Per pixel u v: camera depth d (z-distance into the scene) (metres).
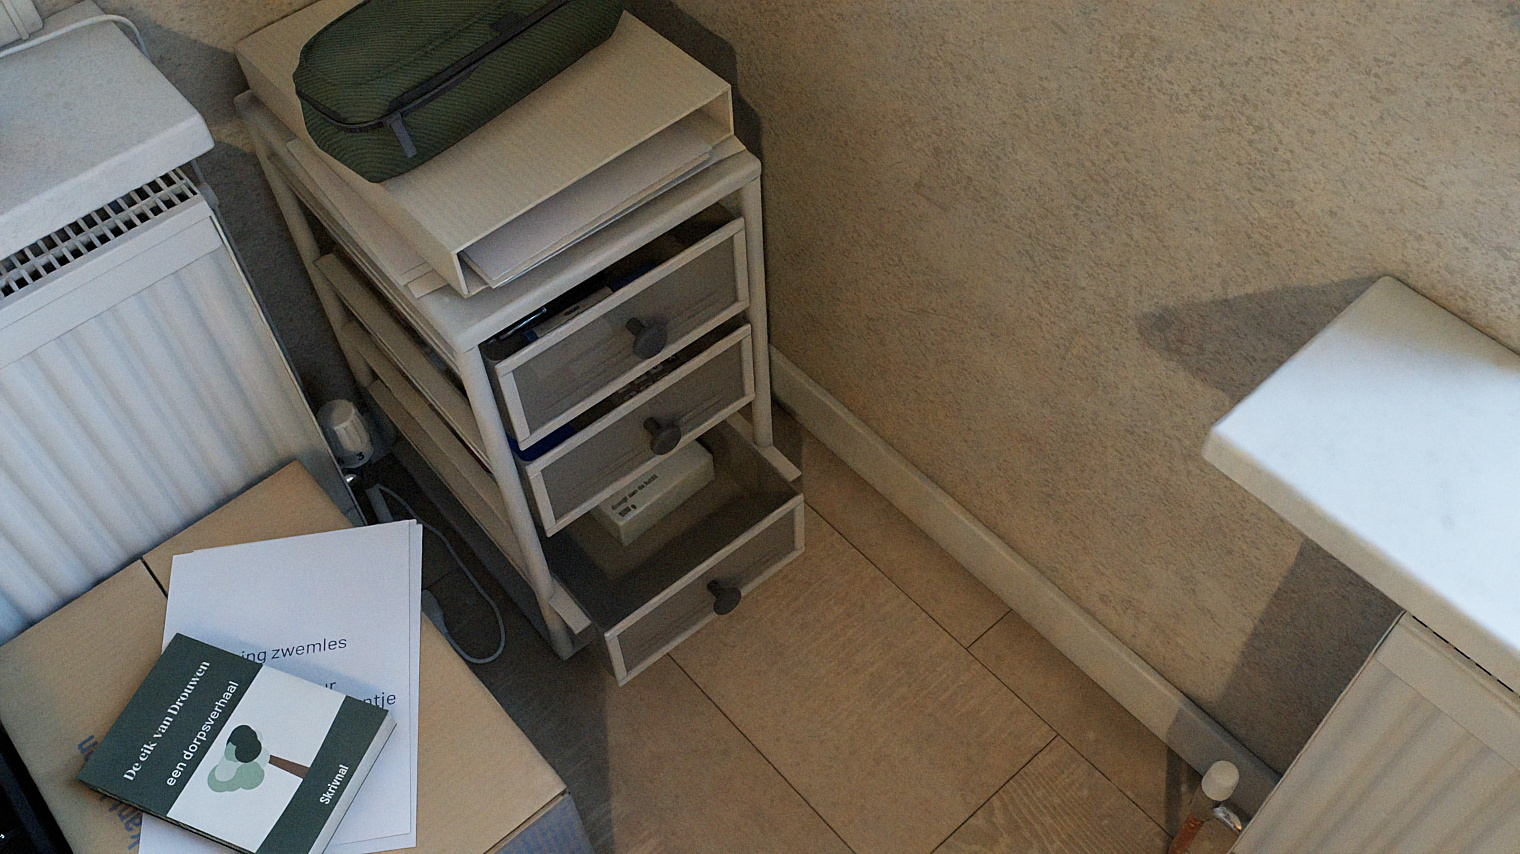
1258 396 0.763
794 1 1.150
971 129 1.060
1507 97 0.695
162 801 1.014
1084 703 1.377
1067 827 1.299
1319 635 1.075
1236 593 1.131
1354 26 0.743
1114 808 1.309
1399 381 0.766
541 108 1.032
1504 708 0.749
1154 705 1.319
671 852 1.299
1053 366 1.155
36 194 0.905
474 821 1.022
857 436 1.501
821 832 1.306
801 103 1.232
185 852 1.012
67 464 1.099
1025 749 1.349
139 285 1.041
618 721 1.384
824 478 1.557
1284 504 0.736
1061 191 1.018
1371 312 0.798
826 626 1.441
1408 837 0.890
